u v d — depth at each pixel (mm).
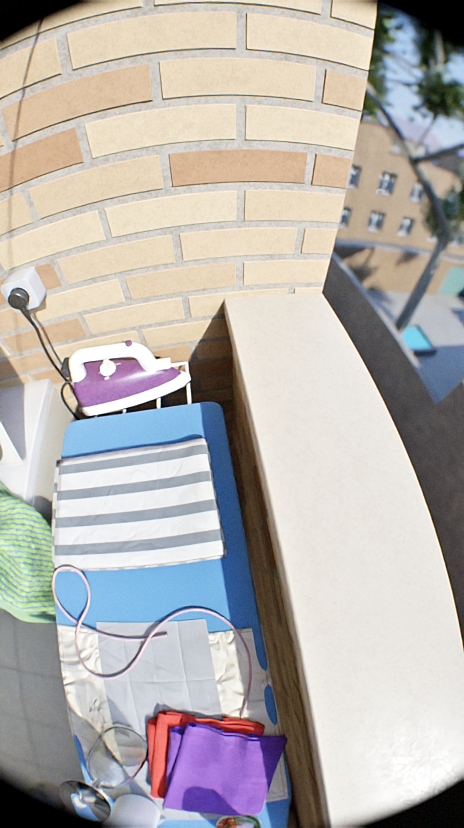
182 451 490
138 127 234
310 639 229
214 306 539
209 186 332
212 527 415
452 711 146
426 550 271
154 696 275
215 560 402
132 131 237
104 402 537
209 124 248
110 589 370
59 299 443
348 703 181
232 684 292
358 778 118
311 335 467
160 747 215
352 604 247
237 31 135
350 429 367
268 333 468
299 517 306
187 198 341
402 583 253
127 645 320
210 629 342
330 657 216
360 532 292
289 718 431
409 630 220
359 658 211
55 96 163
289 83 200
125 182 299
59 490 446
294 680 353
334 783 118
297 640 233
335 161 303
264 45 152
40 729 583
